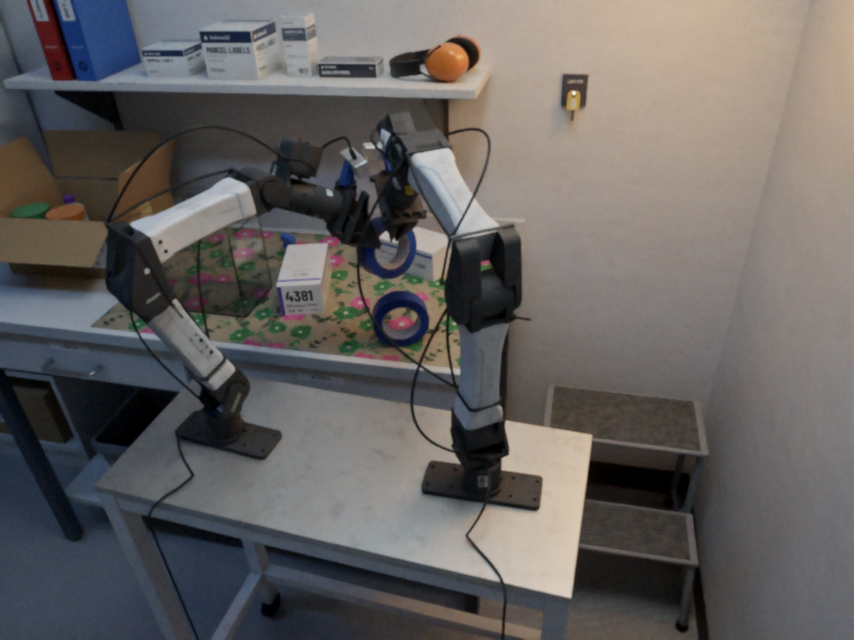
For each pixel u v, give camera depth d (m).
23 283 1.684
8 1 1.741
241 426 1.214
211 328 1.477
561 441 1.193
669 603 1.847
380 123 1.058
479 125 1.647
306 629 1.818
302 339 1.430
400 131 1.031
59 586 1.953
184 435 1.224
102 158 1.809
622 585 1.900
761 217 1.572
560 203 1.713
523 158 1.669
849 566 0.940
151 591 1.296
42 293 1.638
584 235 1.747
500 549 1.004
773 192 1.492
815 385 1.138
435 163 0.937
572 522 1.041
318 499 1.098
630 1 1.422
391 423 1.248
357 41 1.599
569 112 1.581
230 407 1.157
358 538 1.029
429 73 1.422
